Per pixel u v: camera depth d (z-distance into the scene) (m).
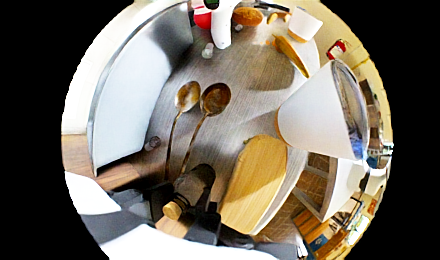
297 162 0.139
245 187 0.100
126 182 0.120
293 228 0.968
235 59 0.146
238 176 0.100
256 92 0.144
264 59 0.140
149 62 0.088
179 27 0.080
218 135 0.150
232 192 0.101
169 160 0.148
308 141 0.066
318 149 0.059
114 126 0.076
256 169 0.099
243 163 0.100
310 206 0.325
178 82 0.156
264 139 0.097
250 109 0.145
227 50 0.147
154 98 0.147
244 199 0.100
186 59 0.155
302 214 0.899
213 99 0.148
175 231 0.099
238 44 0.144
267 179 0.098
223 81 0.148
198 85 0.139
